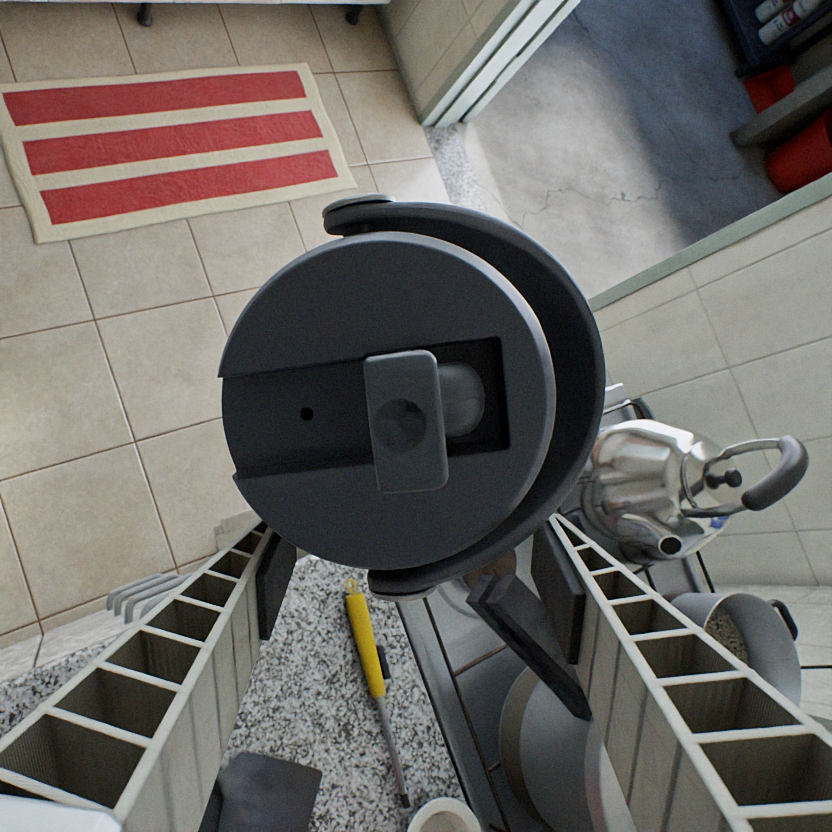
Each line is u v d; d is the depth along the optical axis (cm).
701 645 8.4
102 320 153.9
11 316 146.2
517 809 74.5
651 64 259.8
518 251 11.8
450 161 207.3
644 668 7.9
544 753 64.1
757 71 289.3
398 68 207.1
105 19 170.9
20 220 151.4
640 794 7.7
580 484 80.9
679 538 68.5
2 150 153.3
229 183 174.1
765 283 129.8
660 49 264.4
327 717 65.2
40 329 148.0
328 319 10.1
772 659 80.5
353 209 10.3
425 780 67.8
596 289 220.6
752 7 279.5
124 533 145.7
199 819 8.2
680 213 246.8
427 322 9.9
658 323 152.6
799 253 123.1
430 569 11.5
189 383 158.8
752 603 79.2
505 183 214.6
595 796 56.3
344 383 11.3
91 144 161.5
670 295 148.1
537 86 230.8
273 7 193.0
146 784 6.4
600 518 78.7
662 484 73.3
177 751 7.3
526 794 67.1
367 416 11.3
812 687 101.4
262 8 191.4
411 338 10.0
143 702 8.1
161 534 148.8
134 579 144.5
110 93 166.3
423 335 10.0
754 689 7.5
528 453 10.0
